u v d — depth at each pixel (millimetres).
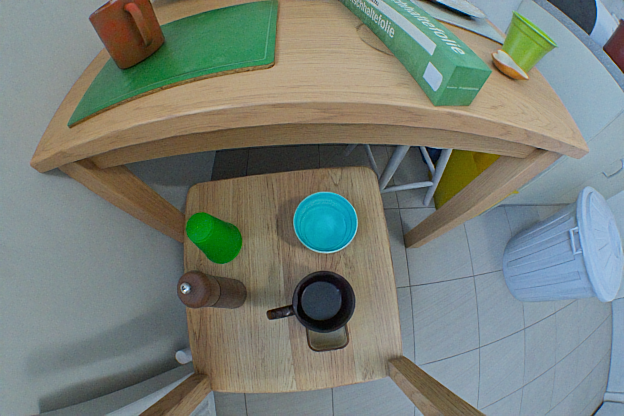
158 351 480
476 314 797
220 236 353
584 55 239
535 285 657
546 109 204
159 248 574
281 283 404
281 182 474
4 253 110
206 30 213
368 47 205
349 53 198
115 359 313
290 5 251
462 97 165
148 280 504
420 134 268
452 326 783
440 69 148
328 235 429
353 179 481
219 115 175
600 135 297
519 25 173
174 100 172
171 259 635
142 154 262
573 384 573
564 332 721
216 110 169
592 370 571
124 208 379
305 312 381
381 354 362
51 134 169
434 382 238
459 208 531
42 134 177
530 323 764
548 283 584
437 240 911
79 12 153
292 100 170
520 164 313
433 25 156
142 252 491
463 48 143
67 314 222
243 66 178
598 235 366
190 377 313
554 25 294
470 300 820
